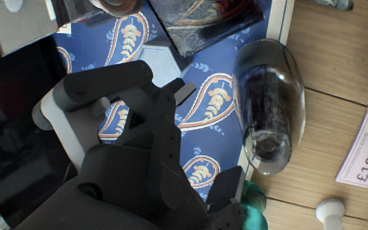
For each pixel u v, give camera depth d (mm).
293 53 259
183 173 124
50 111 87
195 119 329
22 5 161
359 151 277
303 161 311
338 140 285
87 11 199
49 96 86
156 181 94
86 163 84
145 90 131
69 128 87
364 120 260
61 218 59
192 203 117
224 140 331
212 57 287
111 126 375
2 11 168
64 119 87
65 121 87
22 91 301
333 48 243
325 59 251
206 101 314
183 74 286
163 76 262
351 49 237
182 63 265
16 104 295
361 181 293
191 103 321
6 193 277
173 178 99
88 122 95
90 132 94
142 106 136
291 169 322
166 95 136
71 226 56
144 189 94
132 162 97
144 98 133
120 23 299
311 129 290
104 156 87
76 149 89
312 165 310
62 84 82
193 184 379
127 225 60
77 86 85
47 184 321
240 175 178
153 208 92
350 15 222
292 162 317
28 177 302
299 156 310
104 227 58
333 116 275
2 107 280
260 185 347
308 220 351
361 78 246
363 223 326
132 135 125
